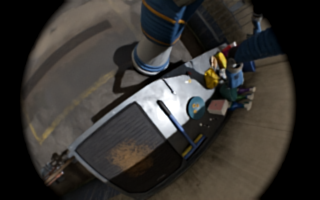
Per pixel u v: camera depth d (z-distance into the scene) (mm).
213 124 587
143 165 405
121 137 371
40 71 558
